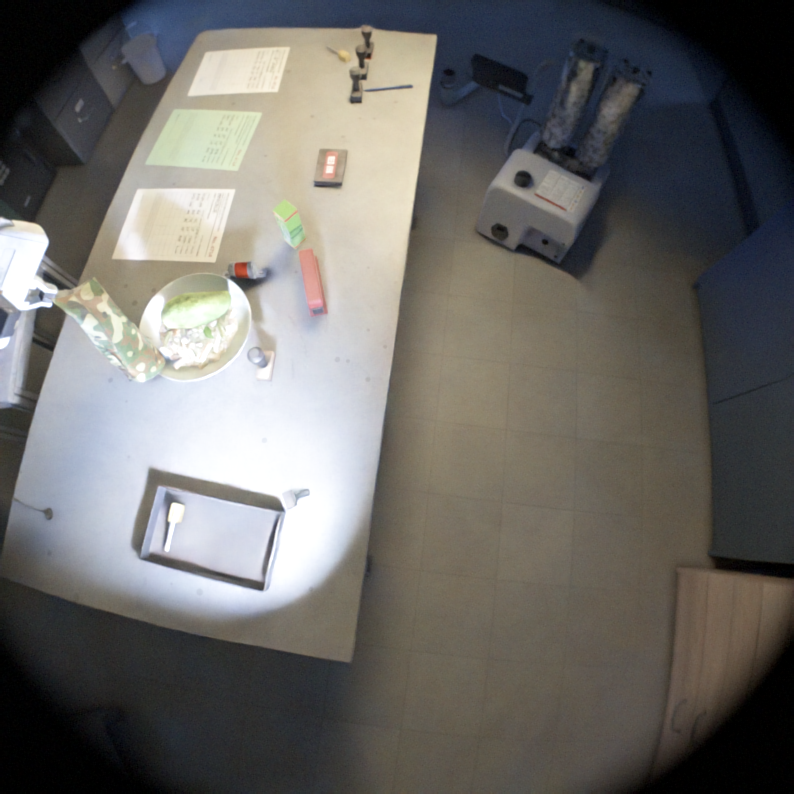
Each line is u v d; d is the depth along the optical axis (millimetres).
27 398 927
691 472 1687
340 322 894
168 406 845
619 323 1871
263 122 1054
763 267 1426
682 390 1785
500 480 1685
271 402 847
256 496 797
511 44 2401
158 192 994
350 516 787
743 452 1462
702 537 1613
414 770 1393
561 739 1416
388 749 1415
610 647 1507
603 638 1517
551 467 1698
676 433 1733
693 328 1867
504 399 1776
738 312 1563
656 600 1551
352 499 796
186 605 742
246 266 889
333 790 1369
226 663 1497
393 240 949
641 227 2017
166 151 1032
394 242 947
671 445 1719
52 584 746
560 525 1636
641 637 1514
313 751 1412
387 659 1507
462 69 2323
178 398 850
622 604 1550
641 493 1666
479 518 1645
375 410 842
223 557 763
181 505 779
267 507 792
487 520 1643
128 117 2252
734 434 1524
